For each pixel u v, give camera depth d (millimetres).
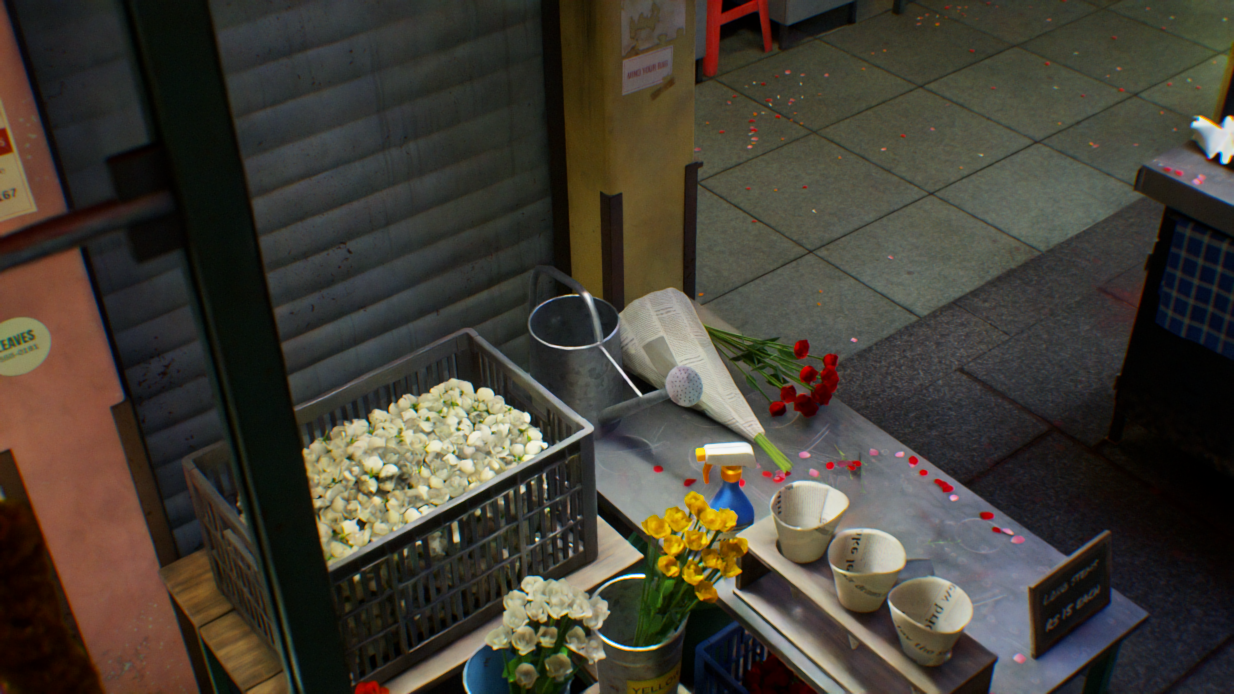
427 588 2223
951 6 5898
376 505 2140
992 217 4587
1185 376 3420
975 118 5122
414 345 2807
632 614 2347
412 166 2584
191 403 2532
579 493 2327
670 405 2664
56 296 2079
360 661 2175
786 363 2641
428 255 2715
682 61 2655
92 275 2256
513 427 2311
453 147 2622
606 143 2648
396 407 2338
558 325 2610
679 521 2081
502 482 2126
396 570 2127
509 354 2991
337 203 2522
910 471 2506
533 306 2609
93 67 2122
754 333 4110
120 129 2190
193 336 2467
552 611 1906
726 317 4175
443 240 2728
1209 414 3408
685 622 2219
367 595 2048
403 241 2657
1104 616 2229
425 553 2086
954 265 4371
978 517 2411
